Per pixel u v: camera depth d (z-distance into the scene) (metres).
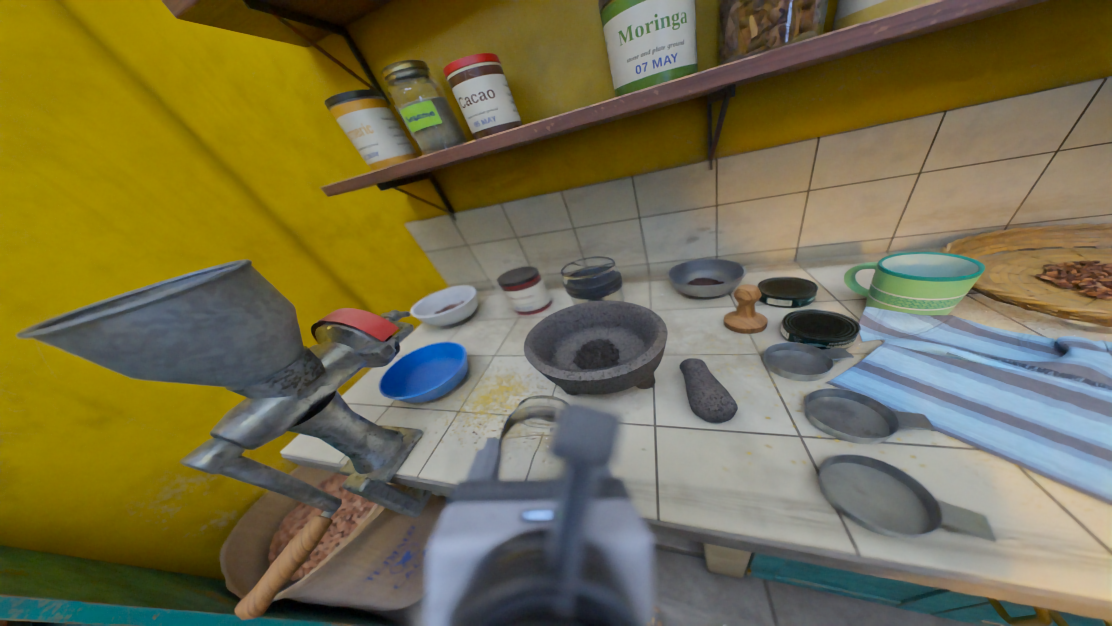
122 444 0.623
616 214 0.670
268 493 0.807
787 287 0.535
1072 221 0.506
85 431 0.586
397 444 0.435
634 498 0.314
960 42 0.407
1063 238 0.491
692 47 0.381
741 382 0.410
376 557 0.713
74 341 0.214
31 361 0.546
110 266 0.637
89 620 0.392
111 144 0.658
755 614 0.699
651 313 0.425
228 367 0.271
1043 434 0.278
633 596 0.126
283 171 0.795
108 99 0.662
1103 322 0.348
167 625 0.448
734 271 0.611
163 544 0.654
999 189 0.497
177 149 0.749
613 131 0.568
